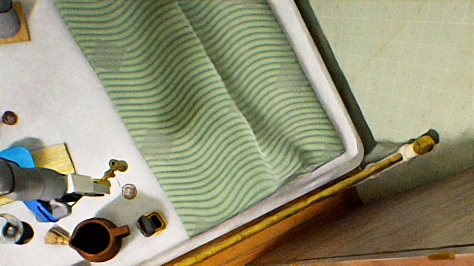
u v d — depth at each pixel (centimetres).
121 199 170.1
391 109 178.0
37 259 164.1
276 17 182.7
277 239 245.8
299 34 184.6
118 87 167.9
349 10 171.8
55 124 165.9
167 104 171.7
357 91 193.2
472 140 147.3
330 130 182.8
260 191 179.2
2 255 161.7
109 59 167.4
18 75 163.3
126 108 168.5
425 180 180.3
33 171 115.2
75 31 165.1
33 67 164.3
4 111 162.3
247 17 175.8
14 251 162.5
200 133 174.1
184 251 176.9
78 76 167.4
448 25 133.8
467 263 54.9
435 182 159.7
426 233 77.0
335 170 187.6
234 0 175.1
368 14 163.2
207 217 174.4
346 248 106.7
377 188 217.6
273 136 176.1
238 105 171.5
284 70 178.5
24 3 164.0
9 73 162.7
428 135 165.6
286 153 172.6
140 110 169.4
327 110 186.8
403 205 137.5
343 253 101.2
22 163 161.7
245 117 170.9
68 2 164.7
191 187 172.9
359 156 189.9
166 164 171.2
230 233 196.9
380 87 177.5
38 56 164.7
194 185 173.2
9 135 162.7
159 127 170.8
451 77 142.4
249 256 242.6
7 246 162.1
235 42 176.7
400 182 197.2
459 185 118.6
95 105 168.6
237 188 176.7
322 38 197.8
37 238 164.2
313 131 180.1
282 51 178.7
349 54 185.5
